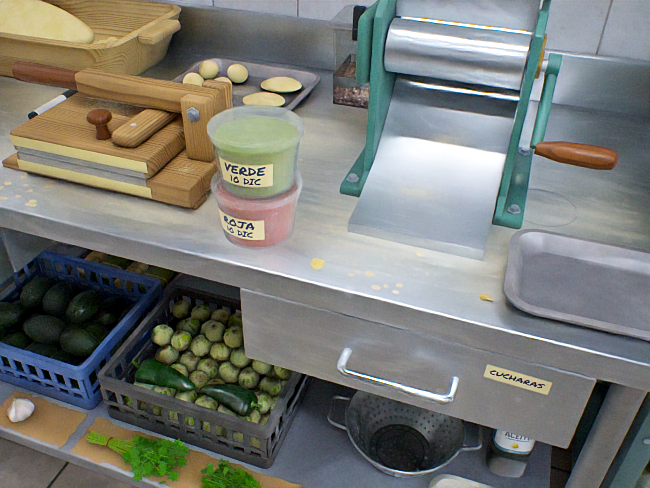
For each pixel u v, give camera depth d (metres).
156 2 1.335
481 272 0.765
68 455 1.296
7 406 1.386
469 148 0.878
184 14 1.354
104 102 0.968
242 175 0.723
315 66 1.318
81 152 0.854
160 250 0.801
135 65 1.220
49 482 1.478
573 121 1.131
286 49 1.319
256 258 0.778
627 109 1.154
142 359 1.465
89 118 0.841
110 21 1.374
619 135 1.088
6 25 1.253
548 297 0.728
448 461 1.167
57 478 1.487
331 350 0.804
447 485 1.238
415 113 0.910
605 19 1.105
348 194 0.902
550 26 1.141
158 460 1.260
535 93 1.194
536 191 0.926
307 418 1.379
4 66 1.214
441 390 0.777
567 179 0.957
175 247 0.794
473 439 1.343
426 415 1.334
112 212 0.856
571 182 0.950
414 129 0.903
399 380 0.793
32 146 0.880
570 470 1.534
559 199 0.909
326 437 1.339
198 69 1.258
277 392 1.368
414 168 0.885
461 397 0.772
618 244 0.780
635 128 1.112
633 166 0.996
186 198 0.837
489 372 0.731
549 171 0.977
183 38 1.389
